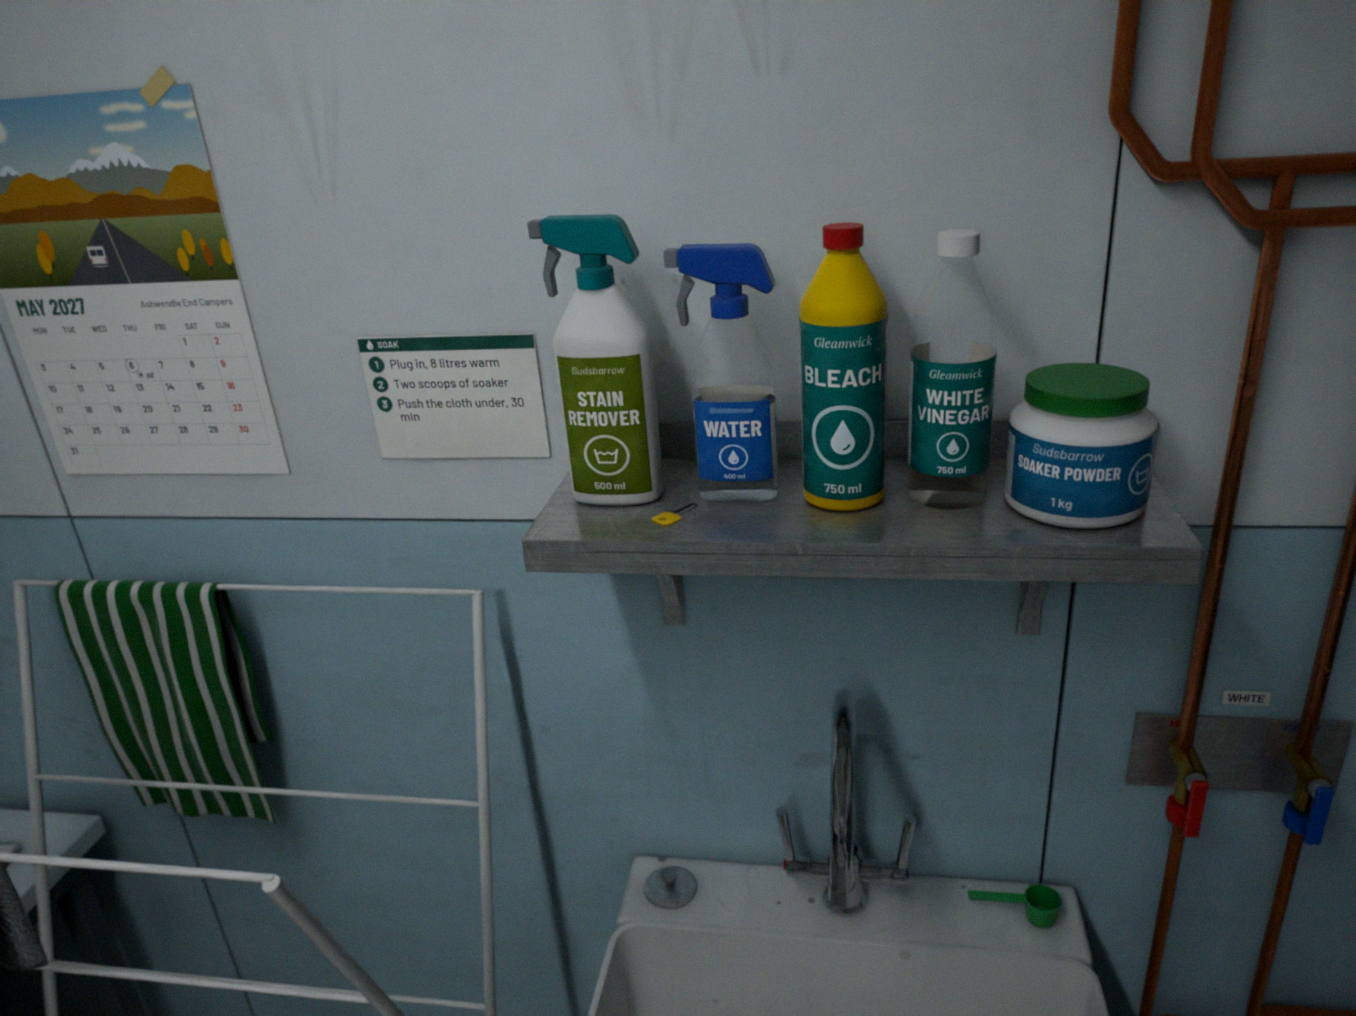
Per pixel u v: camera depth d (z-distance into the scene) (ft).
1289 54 2.656
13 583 3.959
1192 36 2.674
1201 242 2.889
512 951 4.703
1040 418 2.710
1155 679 3.523
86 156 3.333
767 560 2.825
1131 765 3.674
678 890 4.044
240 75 3.141
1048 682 3.600
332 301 3.422
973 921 3.830
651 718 3.970
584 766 4.136
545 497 3.615
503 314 3.339
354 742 4.293
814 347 2.764
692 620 3.738
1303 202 2.801
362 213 3.269
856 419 2.811
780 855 4.168
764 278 2.764
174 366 3.625
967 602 3.515
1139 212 2.882
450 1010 4.969
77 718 4.513
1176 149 2.797
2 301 3.639
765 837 4.139
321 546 3.875
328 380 3.556
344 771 4.378
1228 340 2.993
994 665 3.607
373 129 3.145
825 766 3.929
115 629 3.913
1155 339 3.026
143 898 4.990
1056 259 2.975
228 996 5.223
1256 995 3.847
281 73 3.117
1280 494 3.167
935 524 2.831
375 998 2.845
